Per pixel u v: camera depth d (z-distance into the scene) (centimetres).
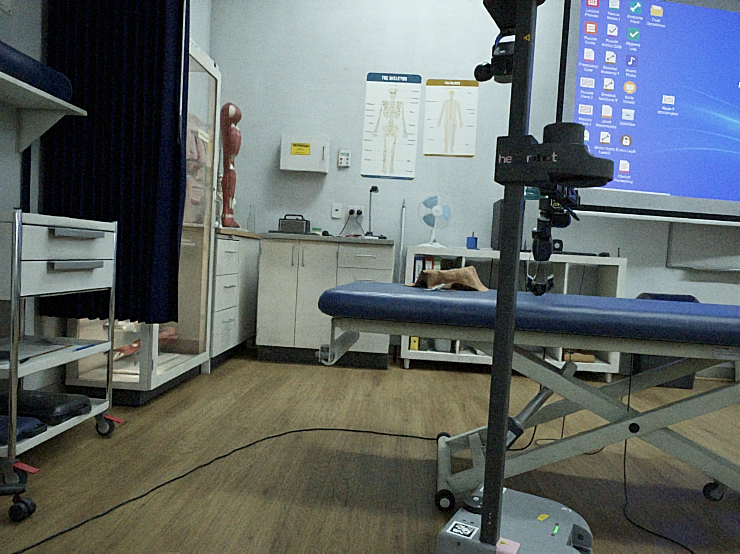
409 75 404.8
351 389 310.6
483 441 210.3
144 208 227.7
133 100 224.2
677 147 362.4
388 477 190.2
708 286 397.7
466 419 264.9
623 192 359.6
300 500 168.8
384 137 408.1
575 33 349.4
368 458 206.8
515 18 124.1
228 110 358.8
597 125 354.6
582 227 401.7
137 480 176.2
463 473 175.1
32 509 148.1
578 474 203.0
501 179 114.9
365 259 362.5
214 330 326.6
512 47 126.6
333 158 411.5
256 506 163.2
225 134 363.8
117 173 229.2
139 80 225.7
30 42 221.0
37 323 235.7
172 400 268.4
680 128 361.9
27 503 147.6
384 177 409.5
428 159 406.9
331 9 406.5
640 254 399.8
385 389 315.2
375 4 404.2
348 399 288.9
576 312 155.6
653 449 236.4
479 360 370.4
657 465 217.2
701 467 170.4
